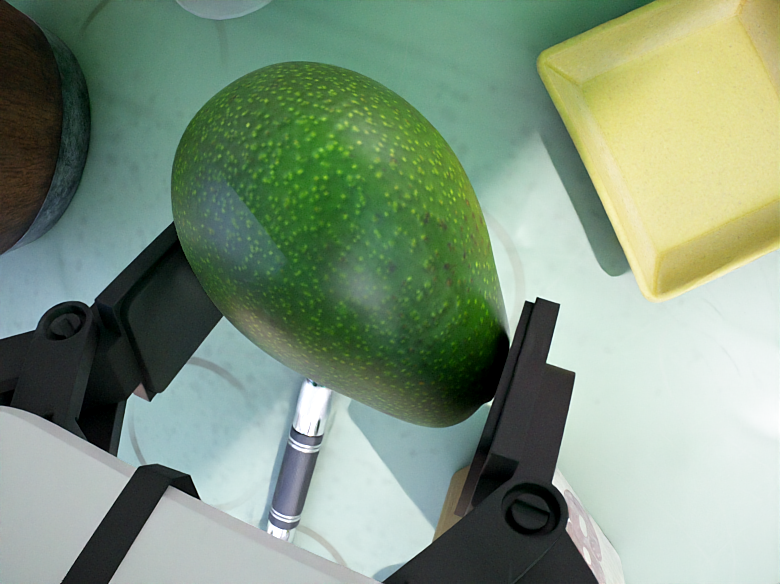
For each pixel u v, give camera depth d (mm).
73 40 233
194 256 106
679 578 198
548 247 197
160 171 229
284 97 97
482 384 118
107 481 77
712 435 190
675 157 177
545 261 198
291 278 95
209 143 98
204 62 219
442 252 100
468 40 194
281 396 228
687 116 174
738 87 169
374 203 93
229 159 95
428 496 219
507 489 88
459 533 82
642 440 196
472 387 116
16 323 261
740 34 166
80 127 226
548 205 195
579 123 174
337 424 224
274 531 223
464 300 105
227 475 240
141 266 116
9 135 179
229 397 234
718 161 174
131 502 74
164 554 70
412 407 117
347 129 95
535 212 196
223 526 75
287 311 98
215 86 219
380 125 97
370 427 221
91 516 72
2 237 204
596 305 195
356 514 227
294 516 222
